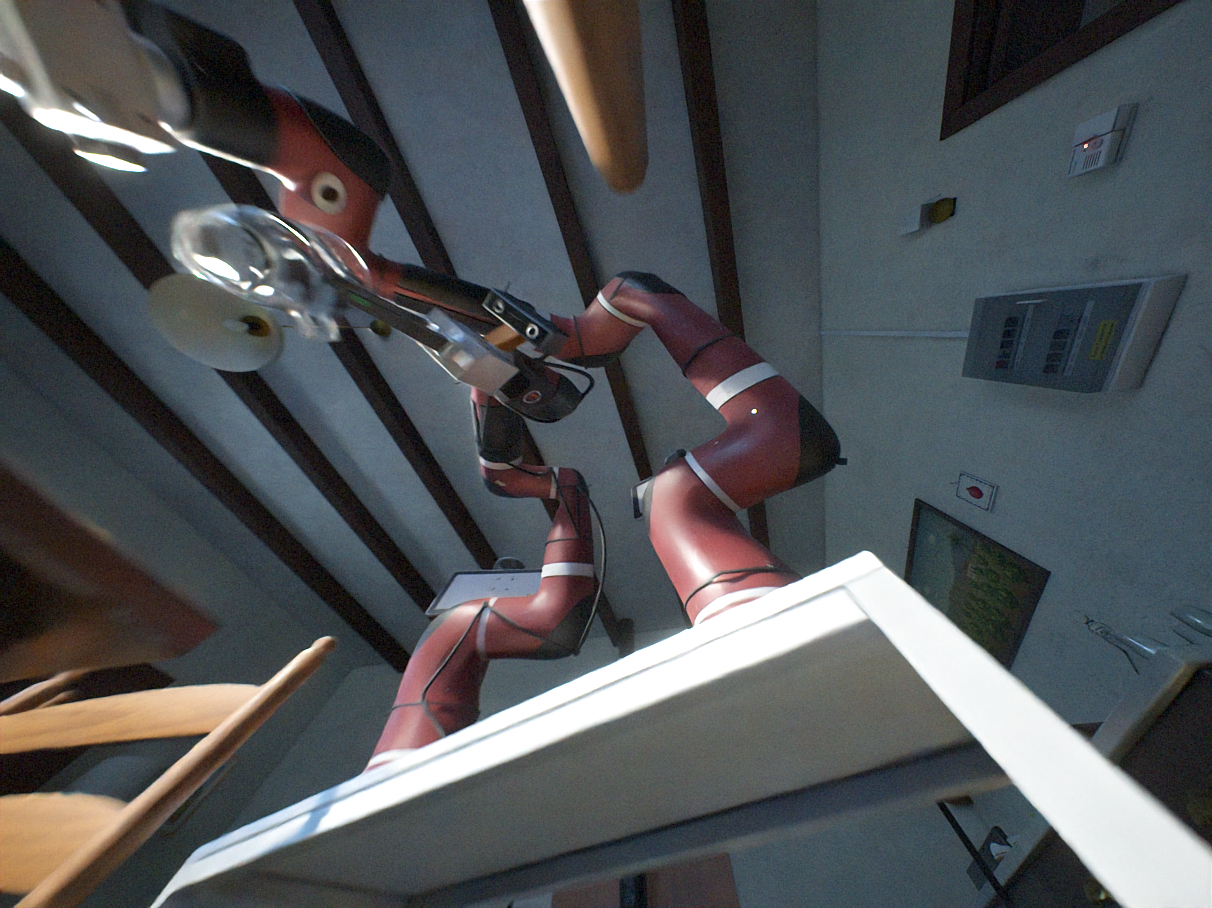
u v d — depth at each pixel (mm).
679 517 490
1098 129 761
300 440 2297
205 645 2608
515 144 1657
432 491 2434
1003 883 1043
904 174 1280
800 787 350
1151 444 845
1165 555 876
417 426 2343
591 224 1813
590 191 1747
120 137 288
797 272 1932
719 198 1658
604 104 143
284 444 2245
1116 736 620
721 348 512
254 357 1335
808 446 463
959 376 1290
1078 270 887
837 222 1693
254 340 1347
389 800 302
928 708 281
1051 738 121
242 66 313
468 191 1740
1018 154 940
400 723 557
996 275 1075
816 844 1897
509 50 1415
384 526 2746
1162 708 561
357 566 2947
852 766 329
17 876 272
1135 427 864
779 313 2033
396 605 3185
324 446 2405
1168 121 694
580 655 3288
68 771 1940
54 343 1931
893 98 1240
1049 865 882
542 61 1525
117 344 2066
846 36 1357
